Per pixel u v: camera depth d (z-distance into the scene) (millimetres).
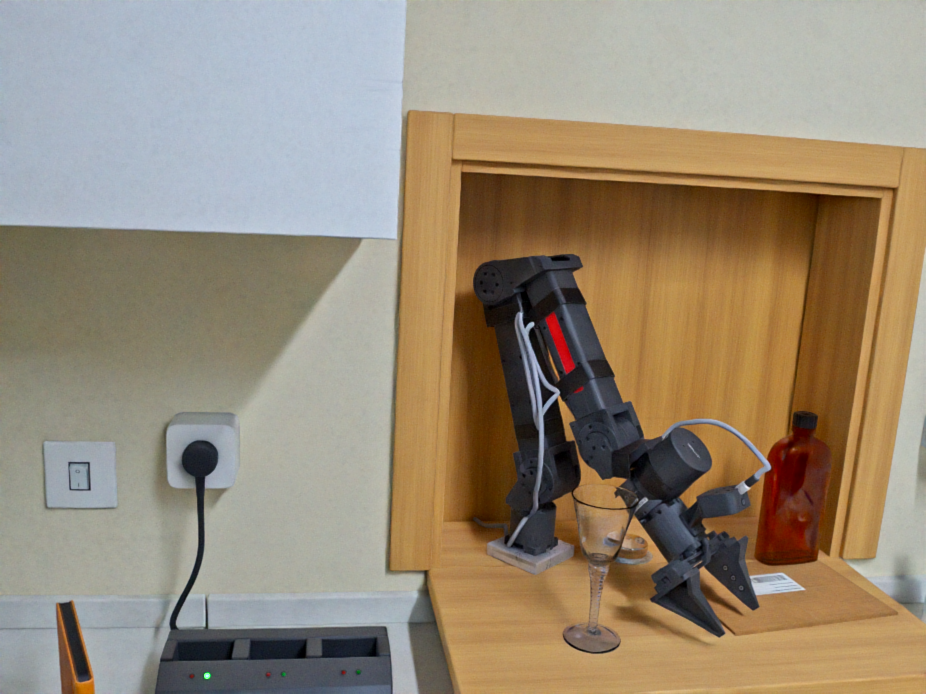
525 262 1087
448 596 1063
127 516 1066
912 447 1217
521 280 1095
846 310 1206
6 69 672
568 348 1077
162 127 699
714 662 942
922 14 1088
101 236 994
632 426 1074
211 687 903
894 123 1112
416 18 997
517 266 1097
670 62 1052
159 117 697
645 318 1282
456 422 1270
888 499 1228
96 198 702
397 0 706
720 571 1053
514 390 1144
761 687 901
